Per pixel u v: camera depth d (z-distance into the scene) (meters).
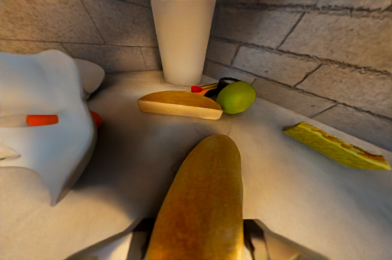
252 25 0.228
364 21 0.148
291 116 0.220
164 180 0.097
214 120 0.173
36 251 0.060
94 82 0.193
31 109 0.089
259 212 0.089
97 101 0.167
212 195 0.058
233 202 0.061
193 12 0.147
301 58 0.210
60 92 0.086
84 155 0.057
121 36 0.216
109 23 0.194
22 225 0.066
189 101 0.158
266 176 0.114
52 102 0.094
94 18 0.180
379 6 0.136
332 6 0.157
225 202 0.059
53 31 0.166
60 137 0.093
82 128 0.090
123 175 0.095
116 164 0.101
